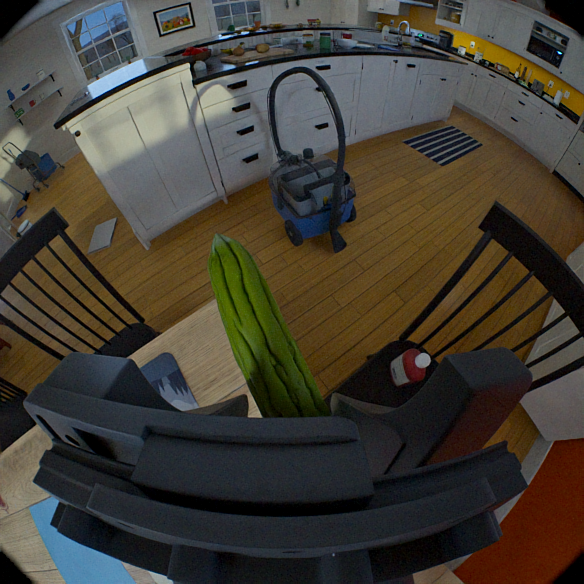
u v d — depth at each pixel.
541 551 0.259
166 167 1.193
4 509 0.192
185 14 2.029
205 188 1.472
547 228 1.532
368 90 1.510
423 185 1.734
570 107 1.407
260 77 1.060
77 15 1.067
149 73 0.724
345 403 0.109
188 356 0.416
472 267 1.357
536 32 0.967
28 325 1.303
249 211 1.638
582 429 0.507
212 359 0.413
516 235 0.329
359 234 1.500
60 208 1.994
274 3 2.471
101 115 0.740
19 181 2.238
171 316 1.295
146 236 1.430
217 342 0.427
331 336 1.207
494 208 0.337
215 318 0.449
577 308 0.267
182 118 1.028
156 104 0.884
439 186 1.734
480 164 1.949
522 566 0.267
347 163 1.874
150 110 0.889
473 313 1.213
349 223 1.546
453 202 1.643
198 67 0.979
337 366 1.136
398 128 2.192
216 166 1.385
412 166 1.862
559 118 1.484
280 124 1.398
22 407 0.611
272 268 1.408
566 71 1.011
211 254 0.146
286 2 2.523
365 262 1.400
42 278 1.517
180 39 2.373
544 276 0.314
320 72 1.202
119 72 1.109
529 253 0.323
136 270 1.462
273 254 1.453
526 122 1.970
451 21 1.841
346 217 1.433
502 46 1.540
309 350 1.179
